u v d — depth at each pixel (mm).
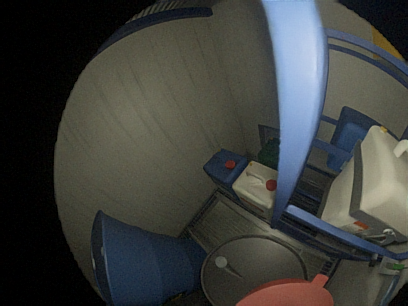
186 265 482
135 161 434
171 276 320
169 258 403
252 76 582
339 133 349
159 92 385
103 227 134
